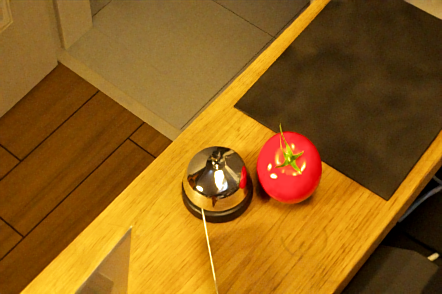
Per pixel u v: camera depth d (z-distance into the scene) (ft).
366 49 4.299
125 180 8.145
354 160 3.936
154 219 3.804
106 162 8.263
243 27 9.171
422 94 4.134
